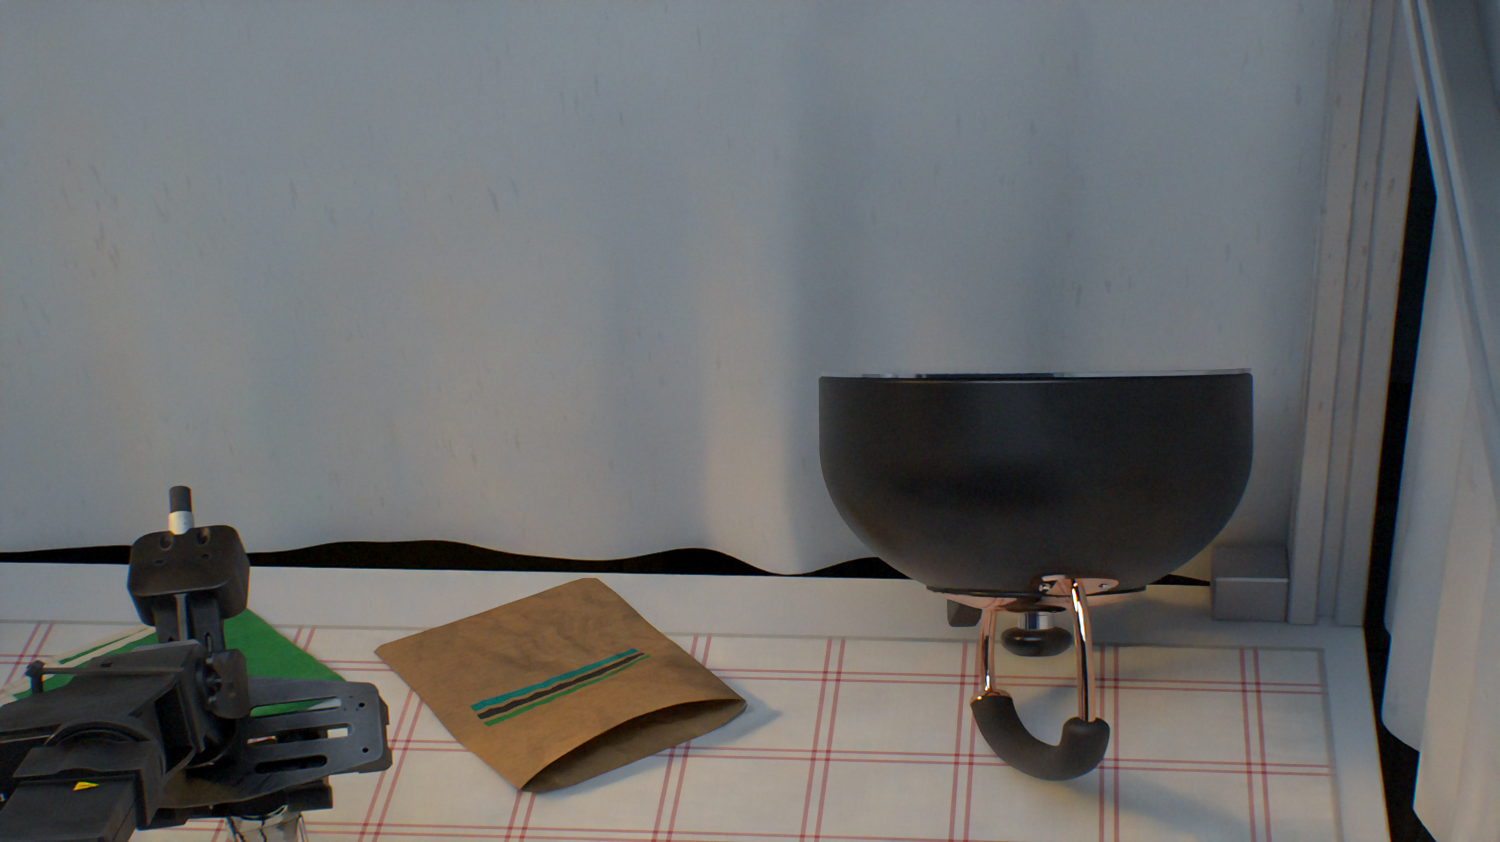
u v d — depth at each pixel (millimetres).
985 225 1570
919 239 1584
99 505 1761
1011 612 1488
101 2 1529
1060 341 1623
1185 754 1568
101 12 1533
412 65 1549
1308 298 1553
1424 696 1539
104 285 1650
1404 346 1702
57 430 1723
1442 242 1468
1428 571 1489
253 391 1689
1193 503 1435
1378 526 1826
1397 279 1506
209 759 1302
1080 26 1493
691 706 1619
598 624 1685
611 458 1697
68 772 1107
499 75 1540
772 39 1499
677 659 1640
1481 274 877
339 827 1546
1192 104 1512
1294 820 1520
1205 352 1606
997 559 1432
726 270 1607
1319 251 1499
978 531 1422
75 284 1656
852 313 1619
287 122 1576
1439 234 1470
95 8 1531
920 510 1431
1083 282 1598
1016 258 1582
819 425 1502
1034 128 1529
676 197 1588
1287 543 1673
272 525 1755
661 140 1564
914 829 1525
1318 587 1645
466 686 1632
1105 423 1405
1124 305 1602
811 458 1673
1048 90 1515
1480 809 1302
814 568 1726
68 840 1042
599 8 1507
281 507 1747
